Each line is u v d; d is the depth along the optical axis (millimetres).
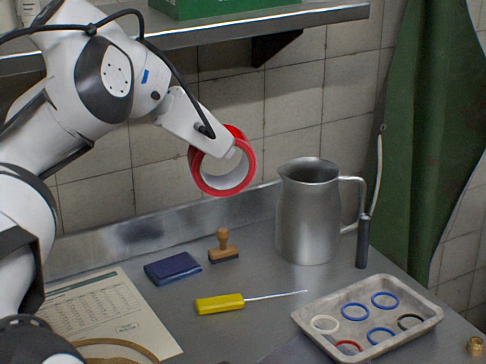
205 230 1496
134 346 1177
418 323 1232
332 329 1210
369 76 1579
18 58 959
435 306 1233
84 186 1341
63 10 795
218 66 1376
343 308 1268
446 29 1520
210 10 1118
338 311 1268
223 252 1408
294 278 1368
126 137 1342
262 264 1411
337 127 1596
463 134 1740
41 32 797
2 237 562
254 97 1449
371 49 1550
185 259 1401
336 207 1376
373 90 1603
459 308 2155
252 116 1467
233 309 1276
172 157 1412
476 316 2224
